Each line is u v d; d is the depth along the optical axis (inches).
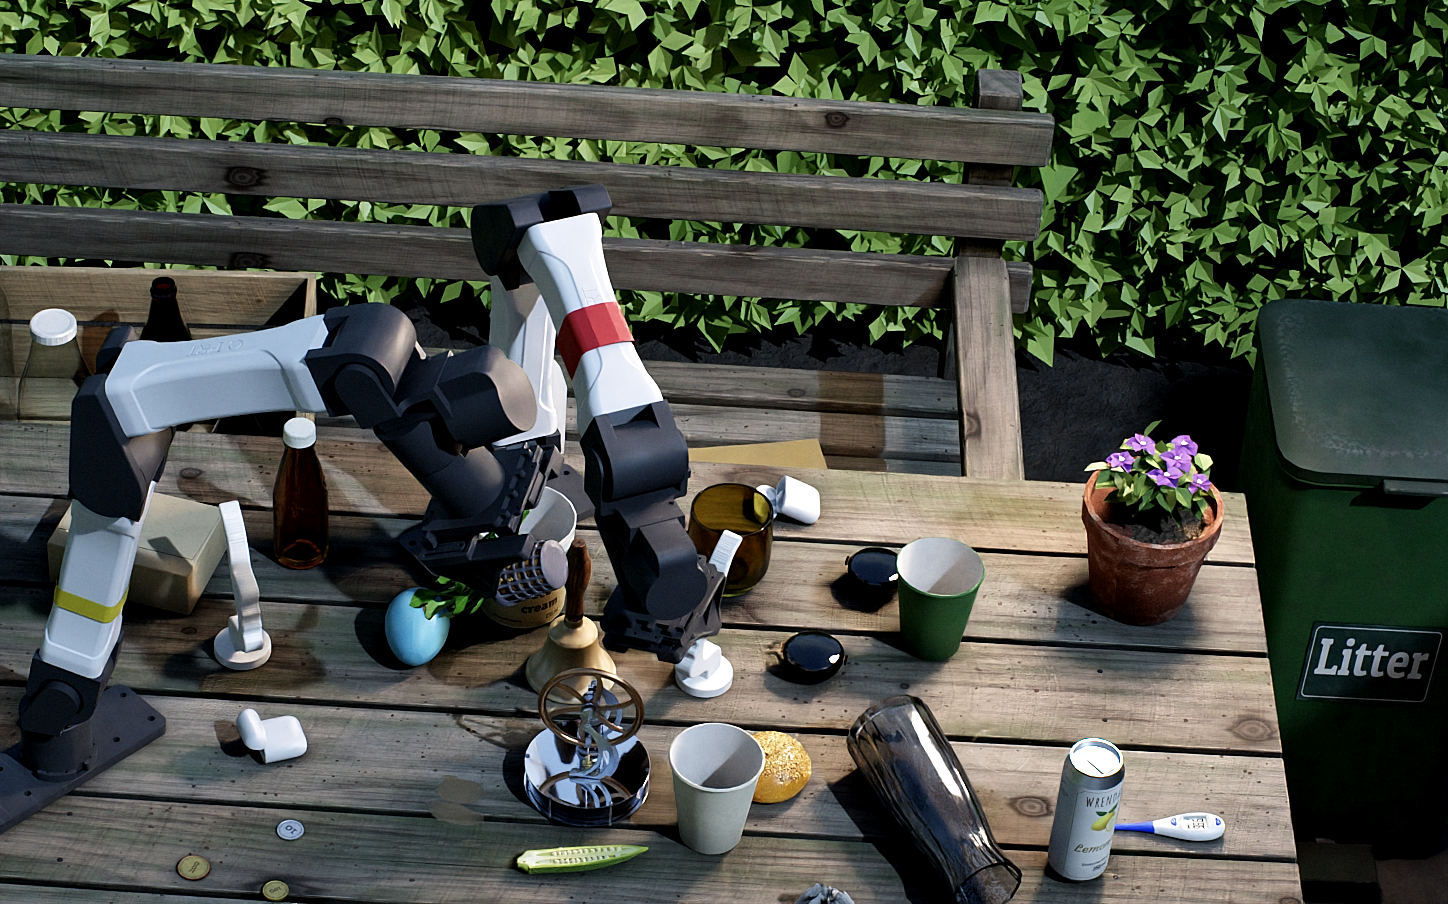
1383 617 154.41
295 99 151.35
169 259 156.83
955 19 175.47
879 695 129.04
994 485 138.38
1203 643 132.23
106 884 119.60
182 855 120.77
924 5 177.22
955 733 127.80
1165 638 132.31
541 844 122.34
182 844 121.16
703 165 183.08
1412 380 152.83
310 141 183.09
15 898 118.75
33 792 121.94
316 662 128.42
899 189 154.14
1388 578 152.89
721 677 128.64
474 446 109.72
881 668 130.13
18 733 124.66
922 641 129.91
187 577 128.60
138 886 119.63
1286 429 150.17
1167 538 130.62
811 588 133.16
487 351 108.85
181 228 155.75
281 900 119.50
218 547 131.56
